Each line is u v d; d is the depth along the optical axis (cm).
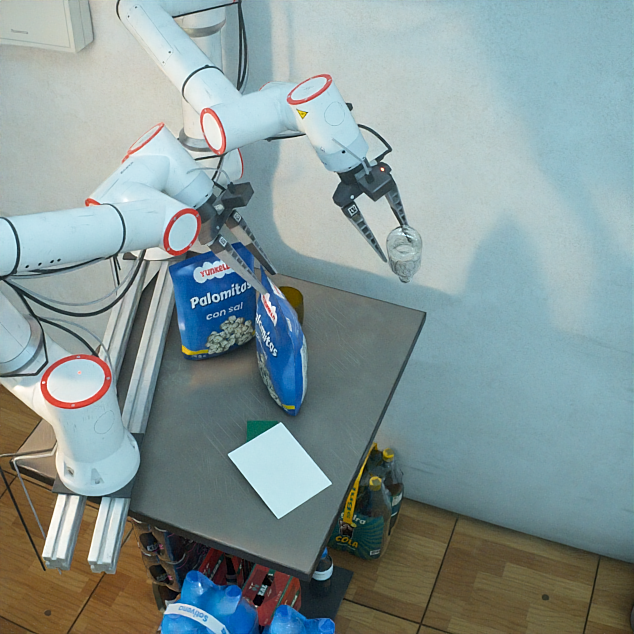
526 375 212.3
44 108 213.4
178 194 142.4
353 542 241.2
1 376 135.9
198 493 150.0
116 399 138.5
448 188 185.4
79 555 245.8
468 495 251.7
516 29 156.1
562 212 178.5
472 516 257.7
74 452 138.1
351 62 173.9
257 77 184.7
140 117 204.0
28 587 236.9
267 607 192.6
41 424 160.6
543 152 171.0
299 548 142.2
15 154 228.6
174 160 140.1
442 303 207.3
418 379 227.5
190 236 134.8
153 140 137.9
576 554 248.1
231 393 167.5
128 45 191.2
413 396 232.4
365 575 243.4
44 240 111.3
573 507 238.2
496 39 159.0
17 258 108.0
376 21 165.8
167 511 147.0
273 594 195.1
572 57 155.5
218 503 148.6
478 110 170.5
